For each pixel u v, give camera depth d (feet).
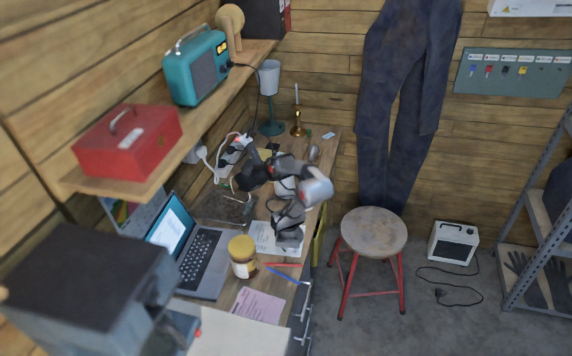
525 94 4.784
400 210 6.566
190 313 3.017
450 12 4.029
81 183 2.610
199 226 4.345
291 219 3.757
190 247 4.091
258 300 3.567
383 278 6.485
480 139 5.437
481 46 4.611
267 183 4.970
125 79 3.202
